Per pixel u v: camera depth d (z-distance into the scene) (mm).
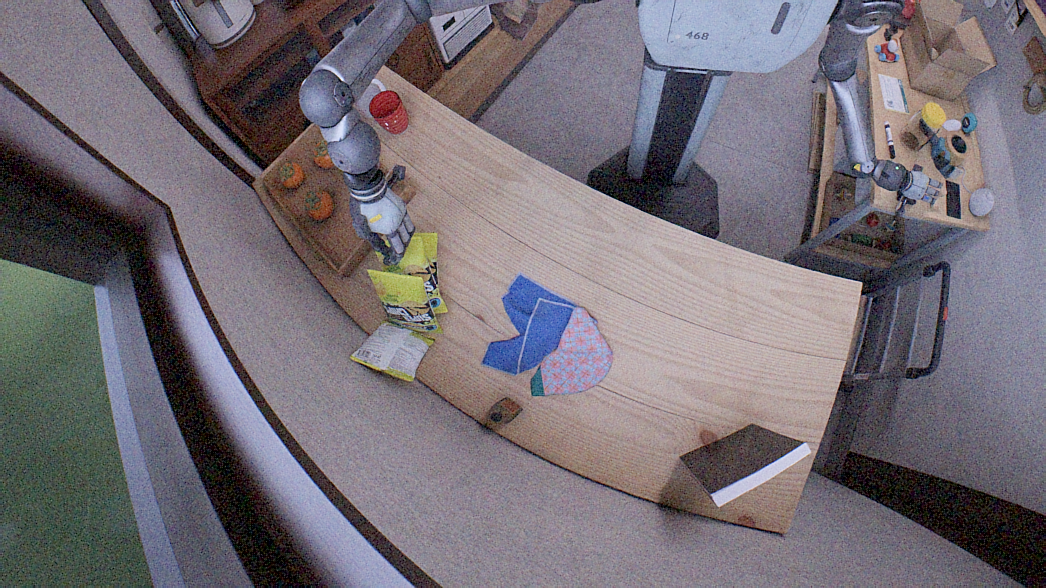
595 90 1954
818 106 1823
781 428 307
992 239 540
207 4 673
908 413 382
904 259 881
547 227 664
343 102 382
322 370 219
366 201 405
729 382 404
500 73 1812
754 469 186
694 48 561
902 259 893
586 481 255
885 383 558
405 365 337
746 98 1907
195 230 234
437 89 1587
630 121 1800
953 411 270
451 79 1641
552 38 2262
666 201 1225
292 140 921
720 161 1611
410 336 420
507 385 403
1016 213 494
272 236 484
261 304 243
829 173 1322
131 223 143
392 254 440
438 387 377
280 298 301
